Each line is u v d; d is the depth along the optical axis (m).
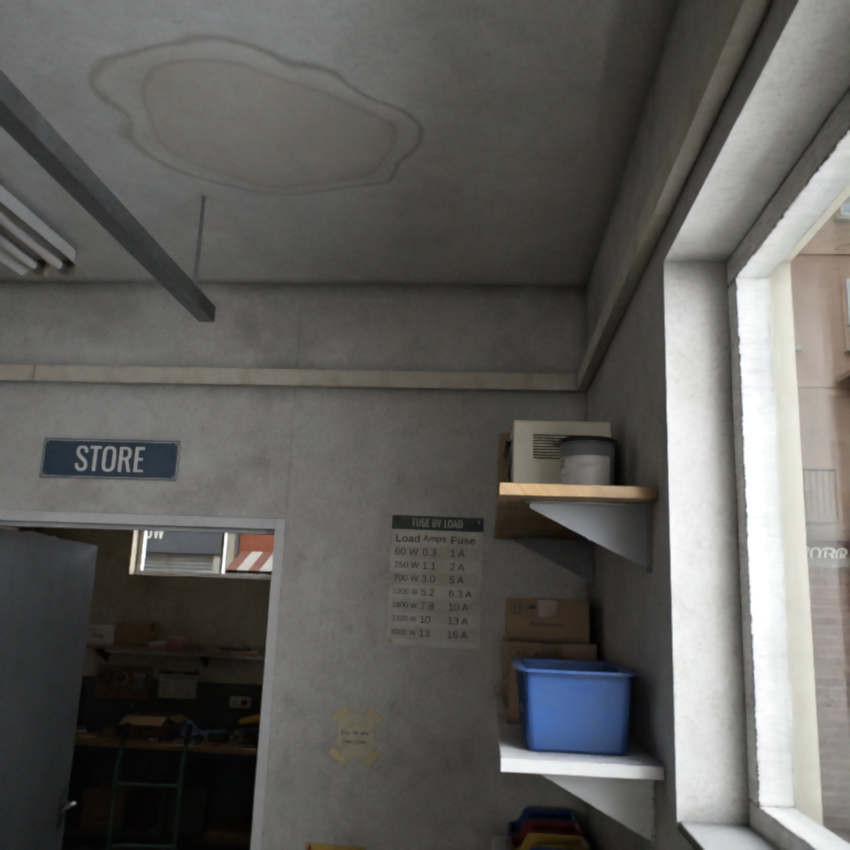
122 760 6.224
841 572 6.392
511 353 2.422
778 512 1.204
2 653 2.764
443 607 2.280
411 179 1.872
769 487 1.213
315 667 2.272
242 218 2.099
